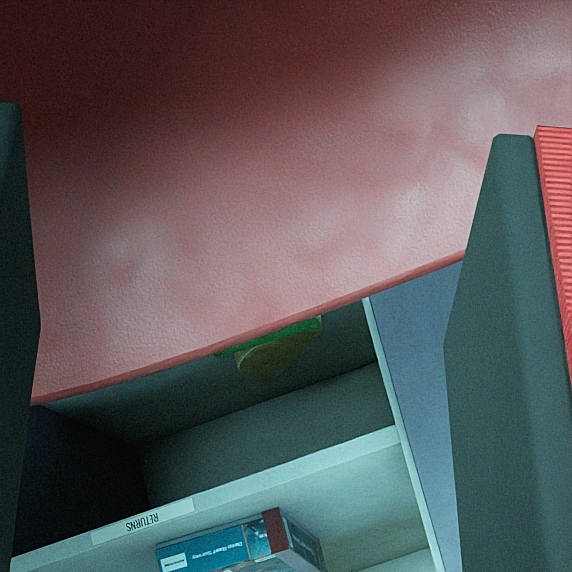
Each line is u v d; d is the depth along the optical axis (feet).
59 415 5.360
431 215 1.587
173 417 5.786
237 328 1.618
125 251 1.628
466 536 0.225
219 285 1.617
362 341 5.633
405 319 4.122
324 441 5.842
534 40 1.565
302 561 4.579
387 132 1.592
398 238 1.592
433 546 3.978
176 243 1.622
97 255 1.631
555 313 0.197
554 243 0.204
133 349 1.629
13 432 0.211
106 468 5.617
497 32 1.572
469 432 0.227
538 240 0.205
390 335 4.117
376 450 4.160
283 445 5.871
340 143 1.600
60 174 1.635
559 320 0.197
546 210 0.210
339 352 5.669
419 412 4.034
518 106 1.570
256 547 4.373
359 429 5.827
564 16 1.559
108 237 1.630
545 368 0.190
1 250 0.191
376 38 1.592
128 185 1.628
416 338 4.099
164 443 5.978
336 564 5.426
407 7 1.587
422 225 1.589
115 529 4.246
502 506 0.199
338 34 1.598
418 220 1.589
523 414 0.188
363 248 1.598
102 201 1.631
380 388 5.860
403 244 1.592
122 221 1.629
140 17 1.627
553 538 0.173
